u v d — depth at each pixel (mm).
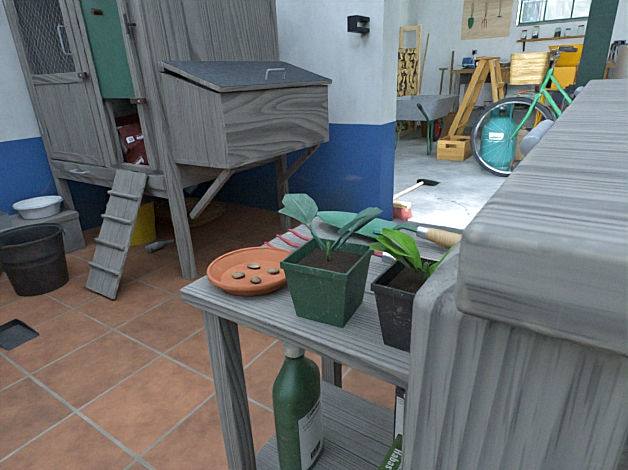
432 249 646
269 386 1245
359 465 720
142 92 1650
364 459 731
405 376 387
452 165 4005
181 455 1028
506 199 84
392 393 1197
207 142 1584
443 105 4543
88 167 2068
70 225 2279
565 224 70
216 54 1829
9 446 1075
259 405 1174
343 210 2542
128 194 1806
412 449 108
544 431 85
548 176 100
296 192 2703
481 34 6106
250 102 1597
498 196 87
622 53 3631
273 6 2074
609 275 60
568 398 79
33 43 2139
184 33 1673
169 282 1916
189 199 2726
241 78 1609
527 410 85
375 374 407
